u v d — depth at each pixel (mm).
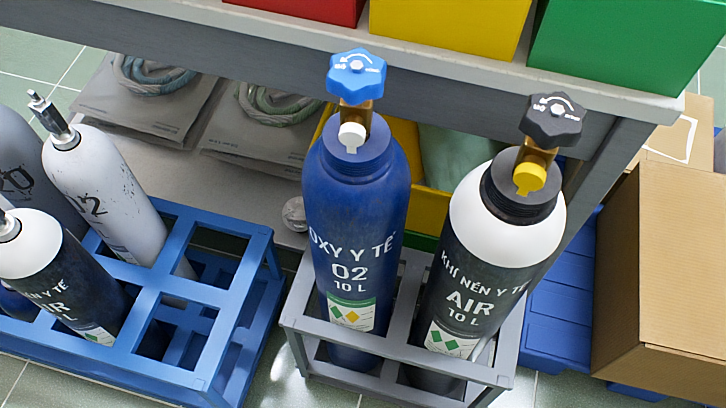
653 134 1367
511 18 594
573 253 1385
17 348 1255
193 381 990
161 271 1092
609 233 1307
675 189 1170
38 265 793
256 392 1329
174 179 1357
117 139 1413
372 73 530
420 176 1171
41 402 1309
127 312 1058
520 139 769
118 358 1007
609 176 760
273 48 749
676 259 1091
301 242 1280
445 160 1178
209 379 992
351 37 662
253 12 679
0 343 1260
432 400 1217
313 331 978
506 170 602
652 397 1298
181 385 987
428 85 729
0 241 768
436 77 712
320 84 786
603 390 1347
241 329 1286
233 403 1206
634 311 1069
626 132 681
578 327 1293
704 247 1105
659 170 1193
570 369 1370
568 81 634
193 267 1446
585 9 560
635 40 575
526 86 649
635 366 1115
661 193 1165
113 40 829
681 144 1353
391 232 715
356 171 616
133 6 715
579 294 1333
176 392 1214
